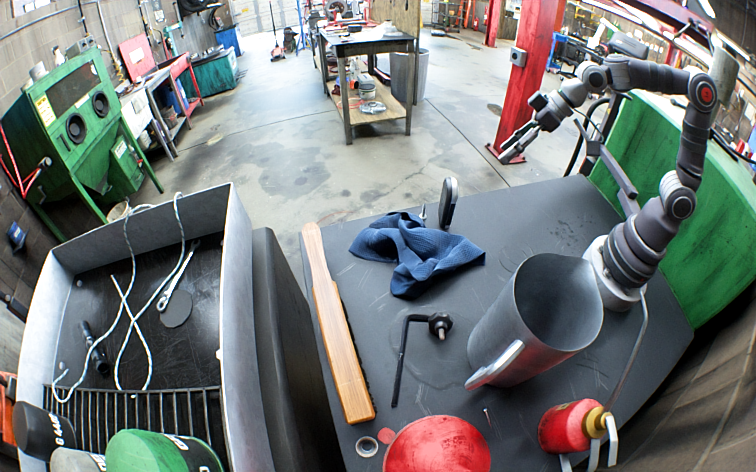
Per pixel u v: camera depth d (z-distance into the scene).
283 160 2.263
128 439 0.135
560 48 4.979
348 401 0.311
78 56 0.825
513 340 0.264
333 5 2.815
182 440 0.191
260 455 0.222
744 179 0.231
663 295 0.410
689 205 0.232
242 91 3.580
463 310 0.452
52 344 0.280
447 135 2.424
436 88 3.199
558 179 0.668
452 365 0.394
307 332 0.643
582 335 0.260
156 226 0.413
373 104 2.343
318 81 3.507
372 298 0.476
